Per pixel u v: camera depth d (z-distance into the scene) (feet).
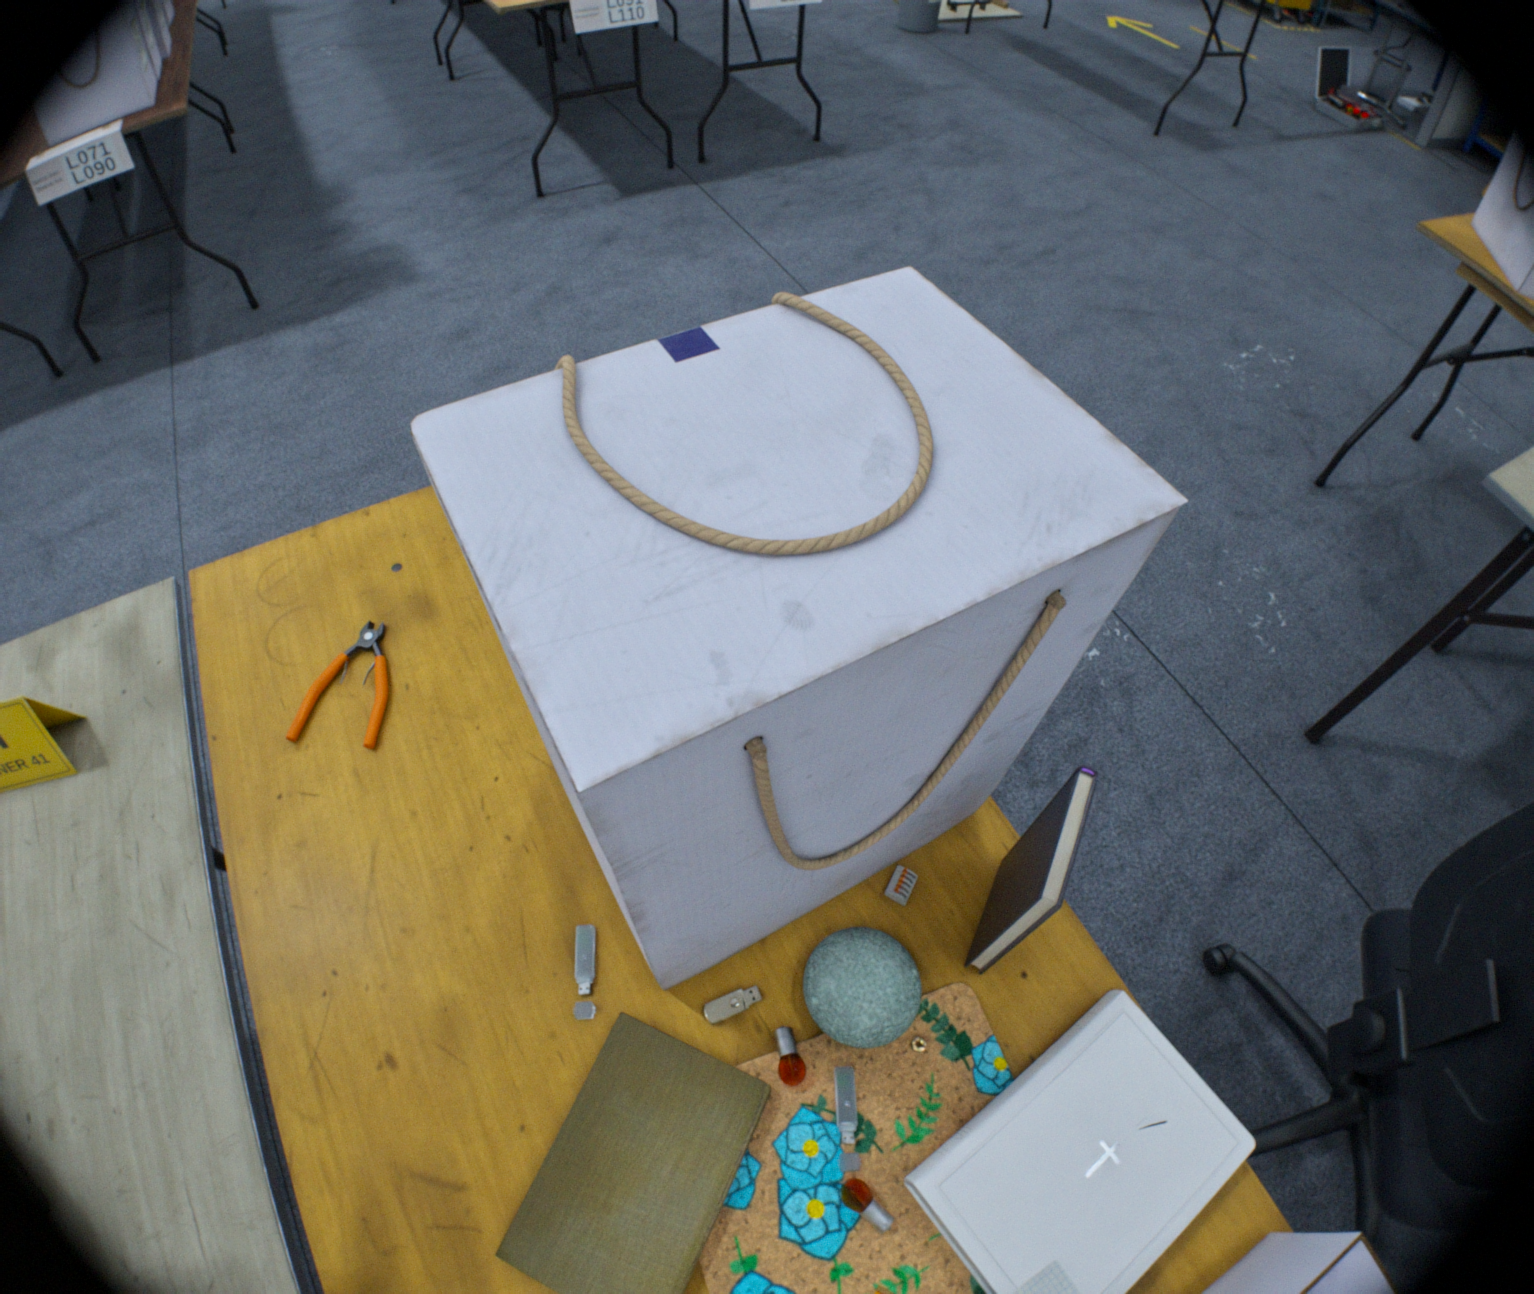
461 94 11.801
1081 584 1.381
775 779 1.337
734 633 1.156
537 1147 1.921
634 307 8.304
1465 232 5.251
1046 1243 1.712
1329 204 10.841
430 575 2.958
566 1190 1.817
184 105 6.185
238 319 8.145
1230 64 14.572
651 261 8.843
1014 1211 1.752
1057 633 1.526
